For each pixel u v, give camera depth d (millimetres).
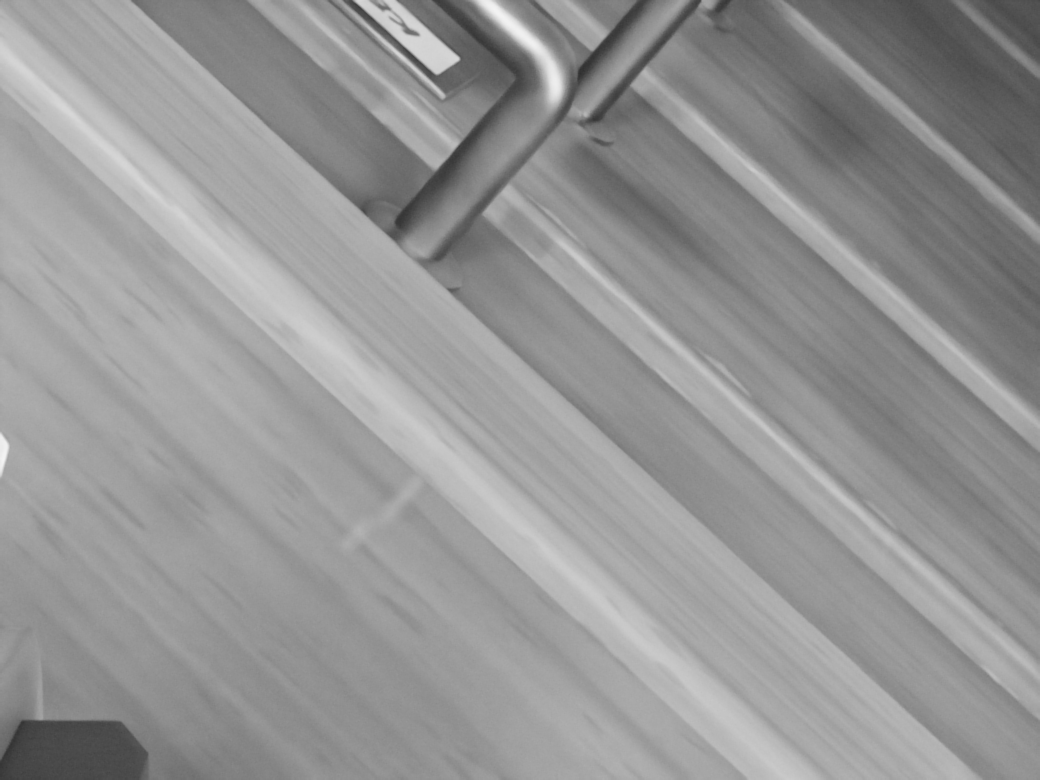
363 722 312
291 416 309
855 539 473
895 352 552
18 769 143
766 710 304
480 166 420
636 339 478
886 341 554
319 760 313
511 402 323
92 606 318
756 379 487
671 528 325
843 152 647
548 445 321
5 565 320
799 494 474
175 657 316
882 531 472
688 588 315
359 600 310
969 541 494
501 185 422
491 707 307
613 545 311
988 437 549
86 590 318
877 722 321
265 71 447
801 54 695
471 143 421
